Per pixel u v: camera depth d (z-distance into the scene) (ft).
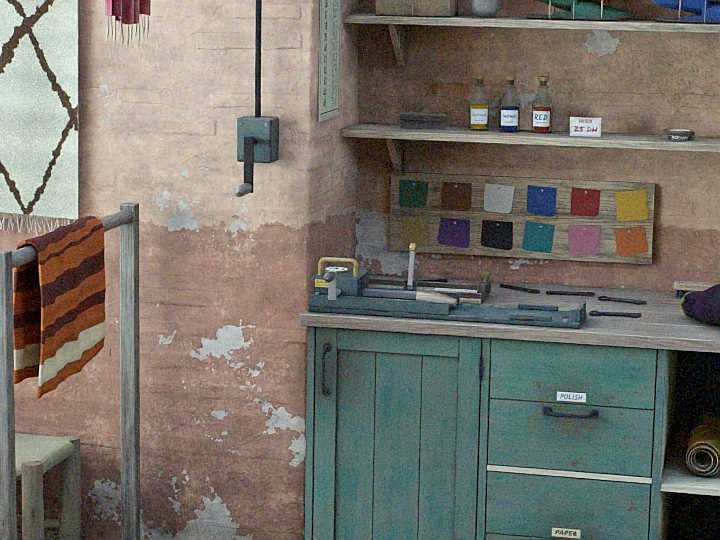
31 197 15.493
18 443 15.441
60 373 13.568
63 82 15.252
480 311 14.776
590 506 14.539
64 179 15.397
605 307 15.283
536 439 14.549
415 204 16.444
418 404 14.749
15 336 13.176
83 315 13.995
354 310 14.770
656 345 14.157
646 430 14.335
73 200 15.397
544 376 14.450
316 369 14.874
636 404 14.319
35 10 15.204
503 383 14.536
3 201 15.534
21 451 15.204
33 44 15.259
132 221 15.010
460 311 14.761
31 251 13.015
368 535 15.032
